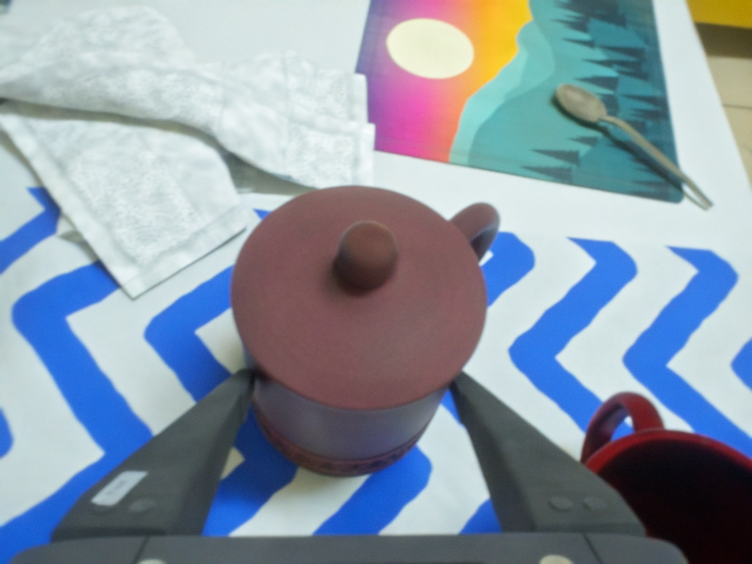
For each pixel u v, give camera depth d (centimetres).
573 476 14.2
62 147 32.2
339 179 34.1
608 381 30.8
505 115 39.2
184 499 13.0
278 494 26.3
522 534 11.4
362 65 40.0
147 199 30.6
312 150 34.4
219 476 16.4
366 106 38.2
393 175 36.0
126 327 29.3
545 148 38.2
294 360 19.3
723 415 30.6
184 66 32.0
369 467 25.9
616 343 32.0
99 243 29.6
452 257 21.8
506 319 31.9
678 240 36.0
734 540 22.9
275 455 27.1
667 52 44.7
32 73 30.9
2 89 31.0
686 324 33.0
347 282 20.1
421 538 11.2
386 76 39.7
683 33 46.1
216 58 39.1
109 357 28.4
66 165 31.0
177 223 31.0
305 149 34.2
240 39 40.2
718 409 30.7
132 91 31.1
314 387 19.1
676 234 36.2
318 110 36.2
